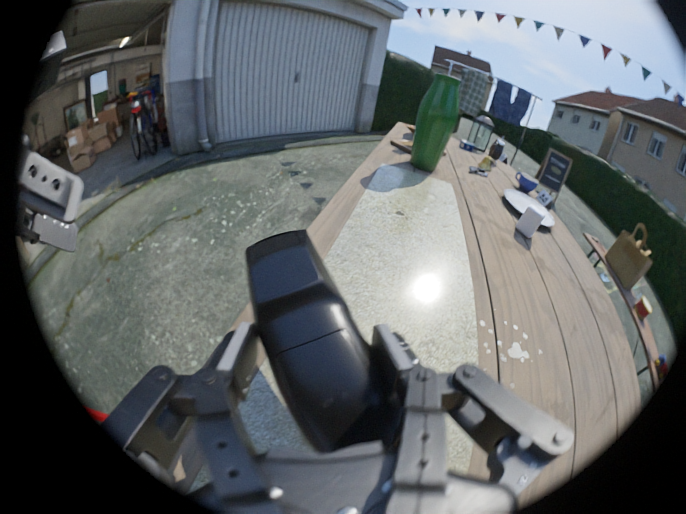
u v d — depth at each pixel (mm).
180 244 922
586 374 89
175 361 406
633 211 1885
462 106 2061
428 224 360
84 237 505
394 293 226
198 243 980
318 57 2576
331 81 2940
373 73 3154
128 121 3148
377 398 61
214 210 1262
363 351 79
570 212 2658
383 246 293
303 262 105
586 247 1682
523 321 193
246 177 1731
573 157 4643
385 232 321
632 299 387
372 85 3289
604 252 826
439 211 405
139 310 483
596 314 175
